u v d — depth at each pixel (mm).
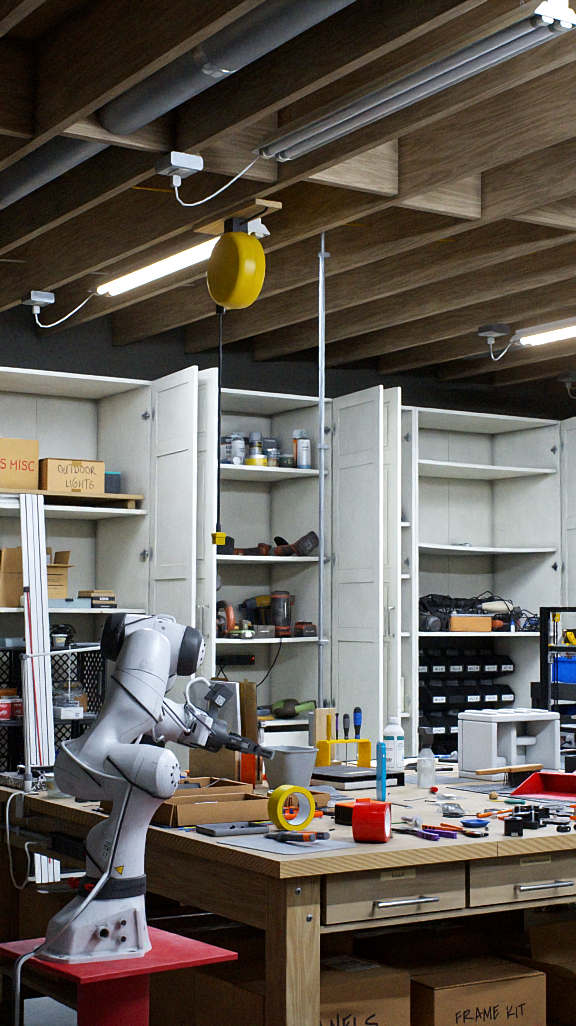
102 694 6905
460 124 4672
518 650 8602
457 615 8037
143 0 3788
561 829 3747
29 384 7074
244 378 8032
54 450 7408
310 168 4623
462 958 4009
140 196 5593
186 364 7852
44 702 6572
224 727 3457
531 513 8559
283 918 3342
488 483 8840
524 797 4441
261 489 8020
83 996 2882
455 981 3754
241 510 7948
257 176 4741
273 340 7891
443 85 3878
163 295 7181
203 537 6677
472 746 4996
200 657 3161
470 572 8731
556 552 8373
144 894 2946
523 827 3814
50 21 4206
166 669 3049
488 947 4507
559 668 7747
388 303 7046
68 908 2886
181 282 6183
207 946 2955
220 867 3601
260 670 7953
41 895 4576
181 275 6167
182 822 3797
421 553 8450
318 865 3331
